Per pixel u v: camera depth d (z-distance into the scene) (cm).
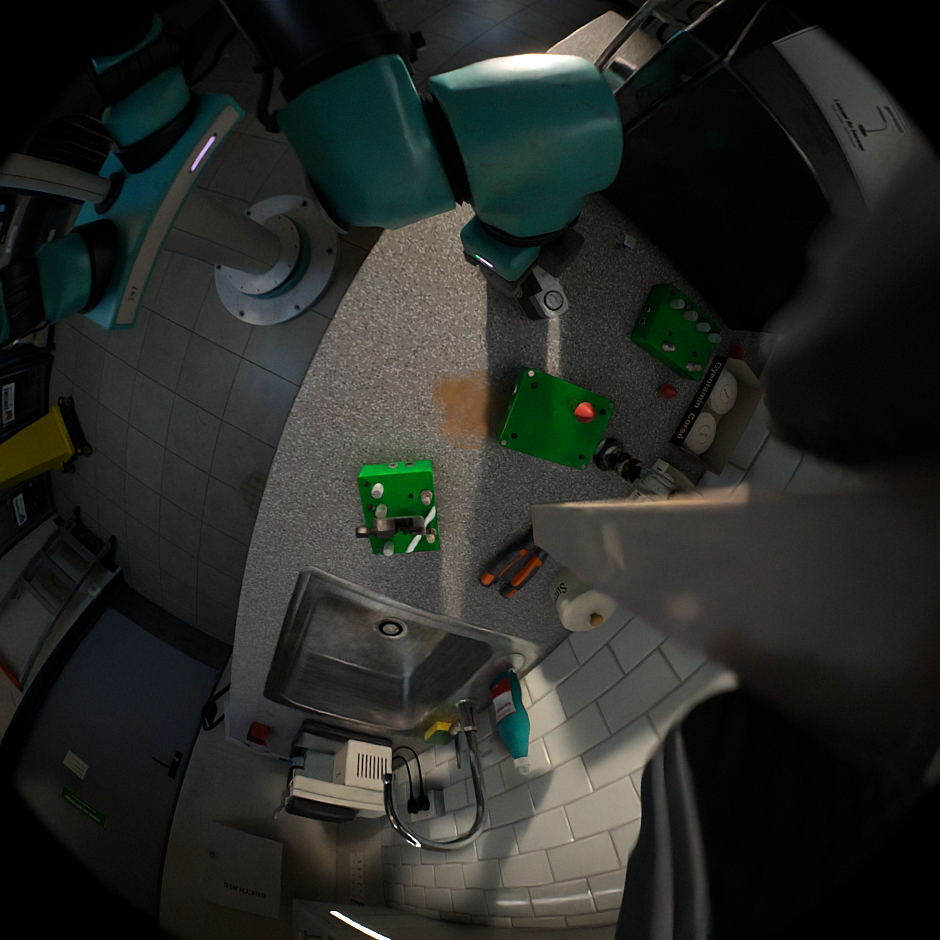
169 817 44.8
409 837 29.5
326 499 41.0
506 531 46.8
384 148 8.6
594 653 51.4
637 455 45.1
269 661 52.8
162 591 143.6
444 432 39.9
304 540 42.9
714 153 13.5
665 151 16.8
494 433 40.8
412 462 39.4
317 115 6.6
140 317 88.3
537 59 6.2
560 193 12.0
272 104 61.9
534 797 40.2
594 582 8.9
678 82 8.7
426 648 79.2
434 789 62.2
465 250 22.1
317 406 36.3
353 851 68.5
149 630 128.8
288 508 40.7
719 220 20.6
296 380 115.3
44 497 94.0
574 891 19.5
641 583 6.1
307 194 86.7
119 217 22.3
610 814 27.9
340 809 44.4
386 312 33.4
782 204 12.9
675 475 47.1
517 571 50.1
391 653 78.5
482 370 37.6
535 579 51.4
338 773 58.0
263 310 98.4
